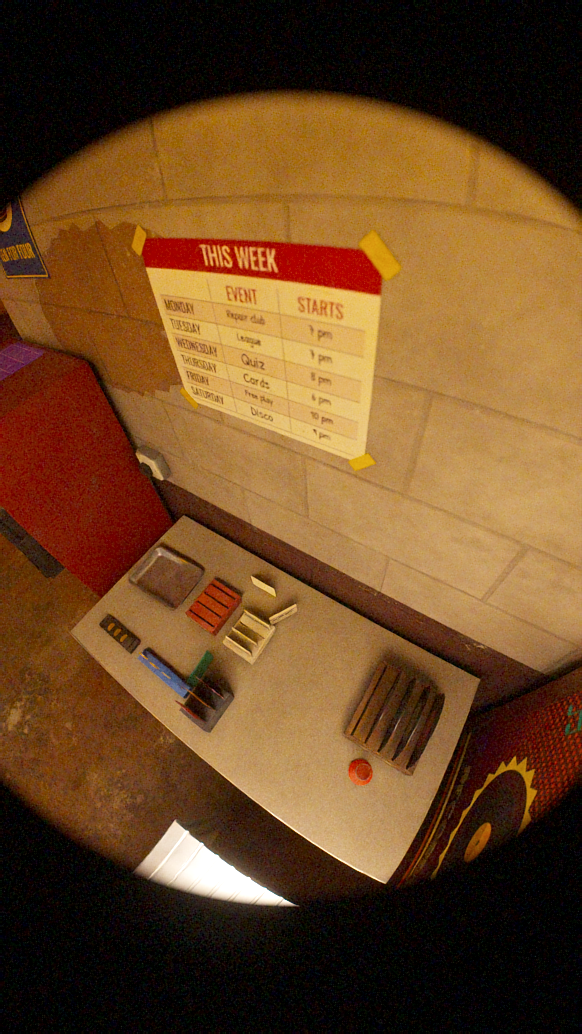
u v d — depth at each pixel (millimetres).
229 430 762
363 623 978
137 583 1109
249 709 858
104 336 785
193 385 720
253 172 361
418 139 260
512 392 378
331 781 743
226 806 1378
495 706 969
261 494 880
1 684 1748
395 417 496
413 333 399
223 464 885
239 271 468
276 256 423
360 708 784
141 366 784
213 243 457
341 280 401
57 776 1453
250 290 481
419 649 919
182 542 1203
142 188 449
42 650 1876
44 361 888
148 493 1215
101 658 962
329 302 430
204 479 1014
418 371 429
